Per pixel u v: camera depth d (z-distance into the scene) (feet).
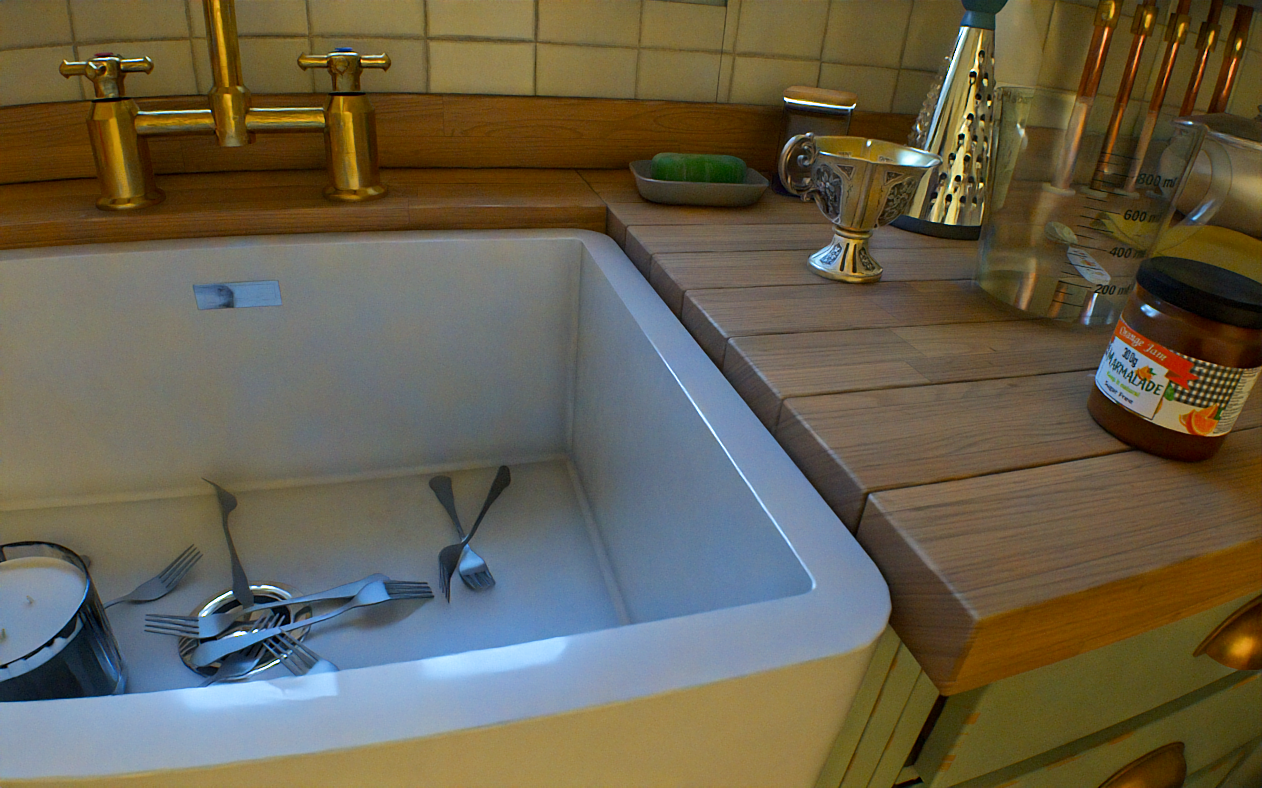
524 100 2.203
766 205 2.120
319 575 1.705
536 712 0.640
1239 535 0.835
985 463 0.951
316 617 1.552
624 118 2.318
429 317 1.898
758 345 1.233
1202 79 2.957
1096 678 1.121
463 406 2.055
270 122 1.732
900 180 1.414
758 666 0.705
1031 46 2.034
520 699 0.651
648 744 0.708
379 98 2.079
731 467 1.031
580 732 0.665
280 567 1.715
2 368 1.621
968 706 1.050
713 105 2.385
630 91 2.318
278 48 1.964
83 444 1.776
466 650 1.549
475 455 2.146
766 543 0.936
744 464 1.019
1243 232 2.426
